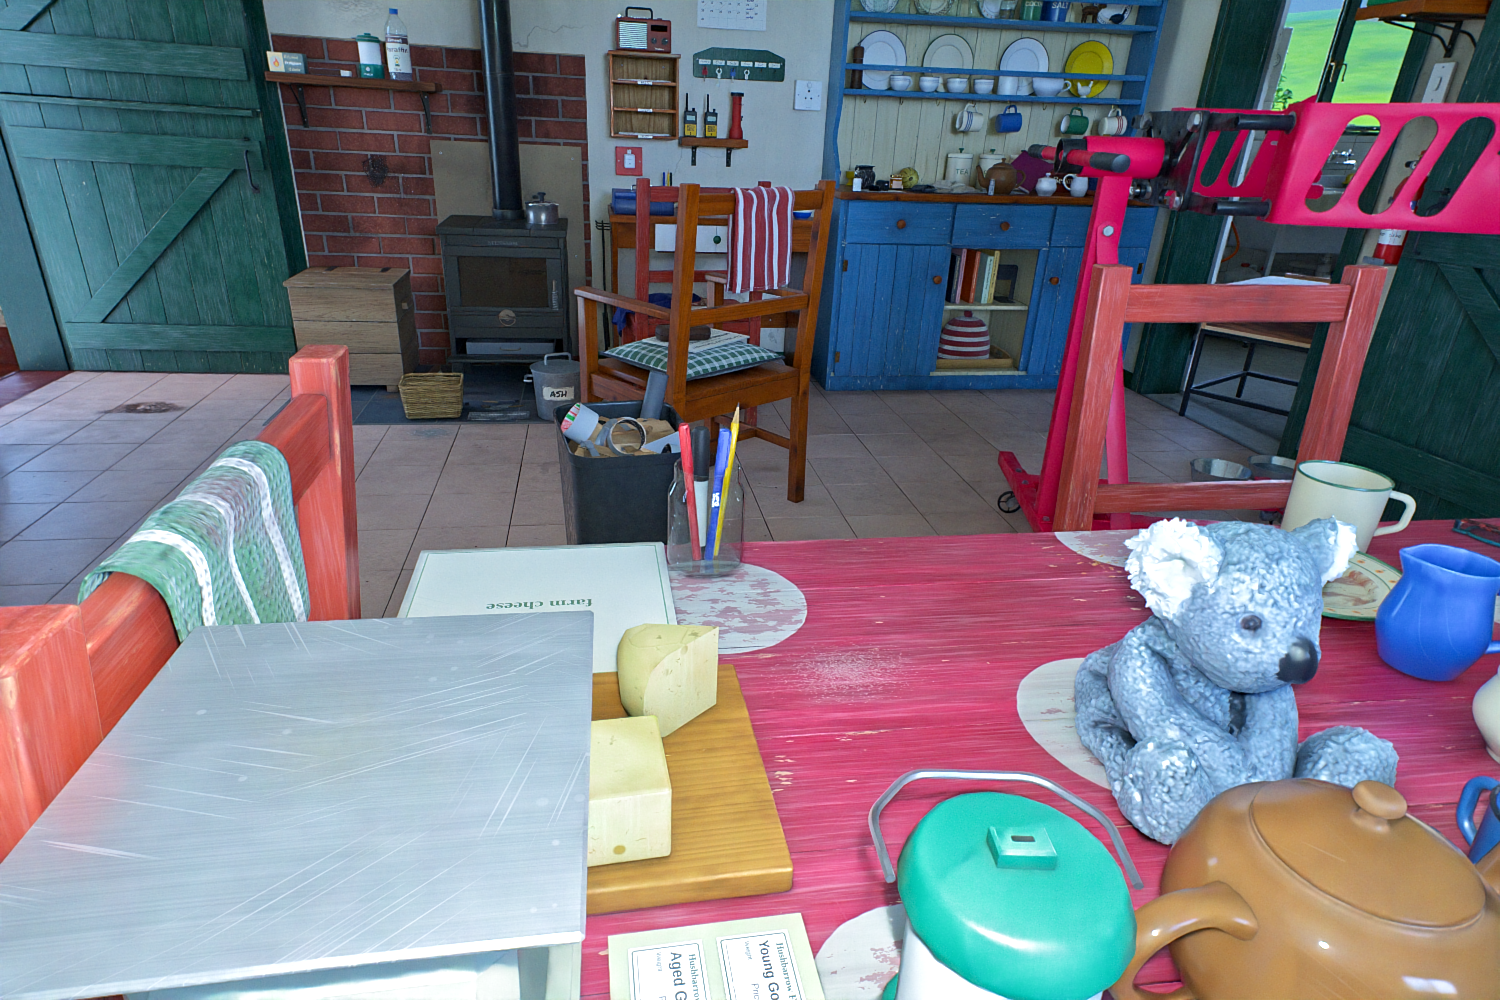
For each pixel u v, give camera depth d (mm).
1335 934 381
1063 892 335
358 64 3728
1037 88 4044
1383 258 2882
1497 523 1076
